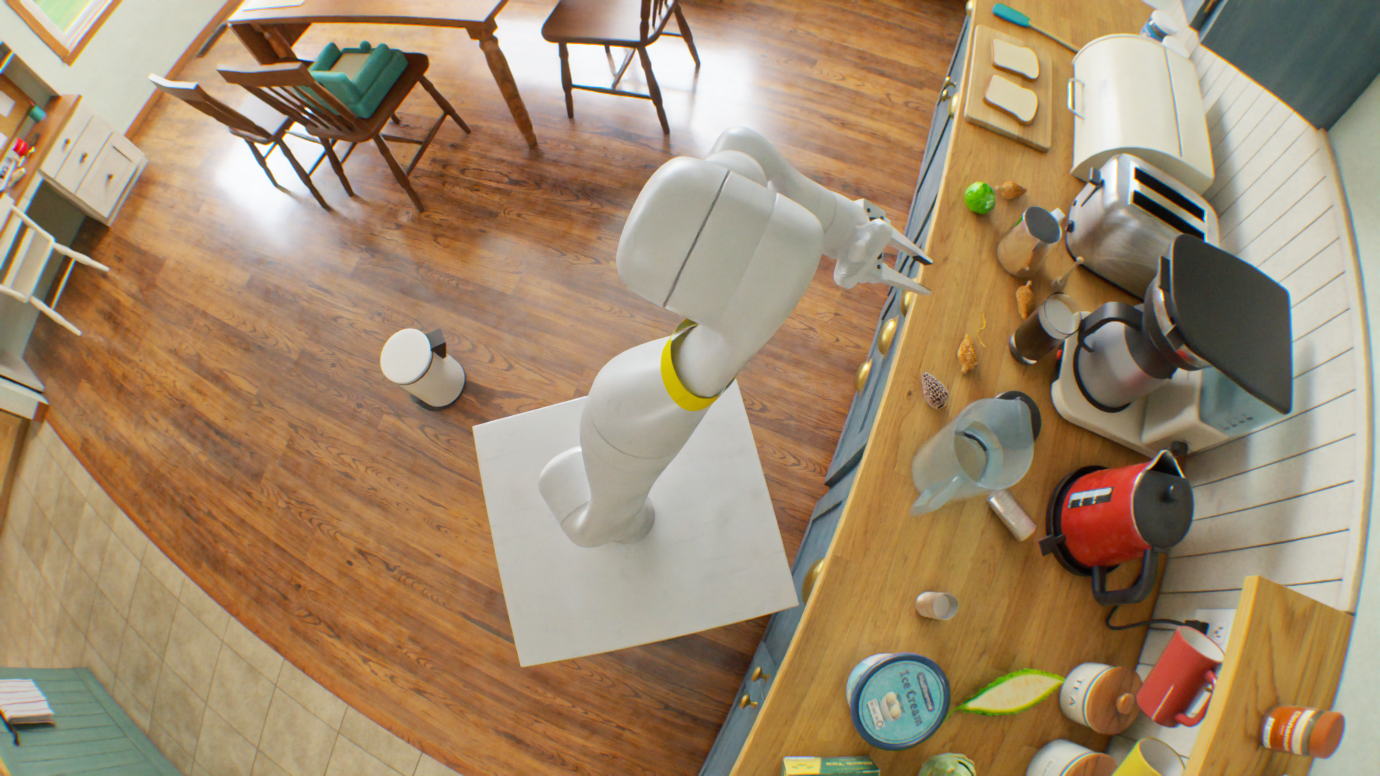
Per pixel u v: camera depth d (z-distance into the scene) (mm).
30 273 1994
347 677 1775
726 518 978
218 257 2332
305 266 2239
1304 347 561
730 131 612
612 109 2276
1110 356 772
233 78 1472
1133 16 1147
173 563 1949
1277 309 558
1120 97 914
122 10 2225
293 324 2168
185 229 2426
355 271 2197
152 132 2750
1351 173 448
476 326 2070
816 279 1992
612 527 665
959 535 872
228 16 3008
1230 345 556
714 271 333
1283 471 560
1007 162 1041
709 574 956
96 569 1980
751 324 350
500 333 2053
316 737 1720
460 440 1963
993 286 975
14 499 2160
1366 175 409
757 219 330
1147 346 696
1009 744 766
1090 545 752
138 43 2478
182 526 1988
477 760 1669
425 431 1985
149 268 2398
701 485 997
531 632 956
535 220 2163
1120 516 676
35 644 1903
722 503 985
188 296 2298
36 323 2485
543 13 2502
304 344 2136
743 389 1916
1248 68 538
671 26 2388
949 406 928
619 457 517
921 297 983
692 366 428
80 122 2027
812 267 338
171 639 1860
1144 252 823
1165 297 608
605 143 2230
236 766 1697
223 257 2327
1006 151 1048
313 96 1744
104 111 2478
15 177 1785
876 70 2225
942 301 977
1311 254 557
